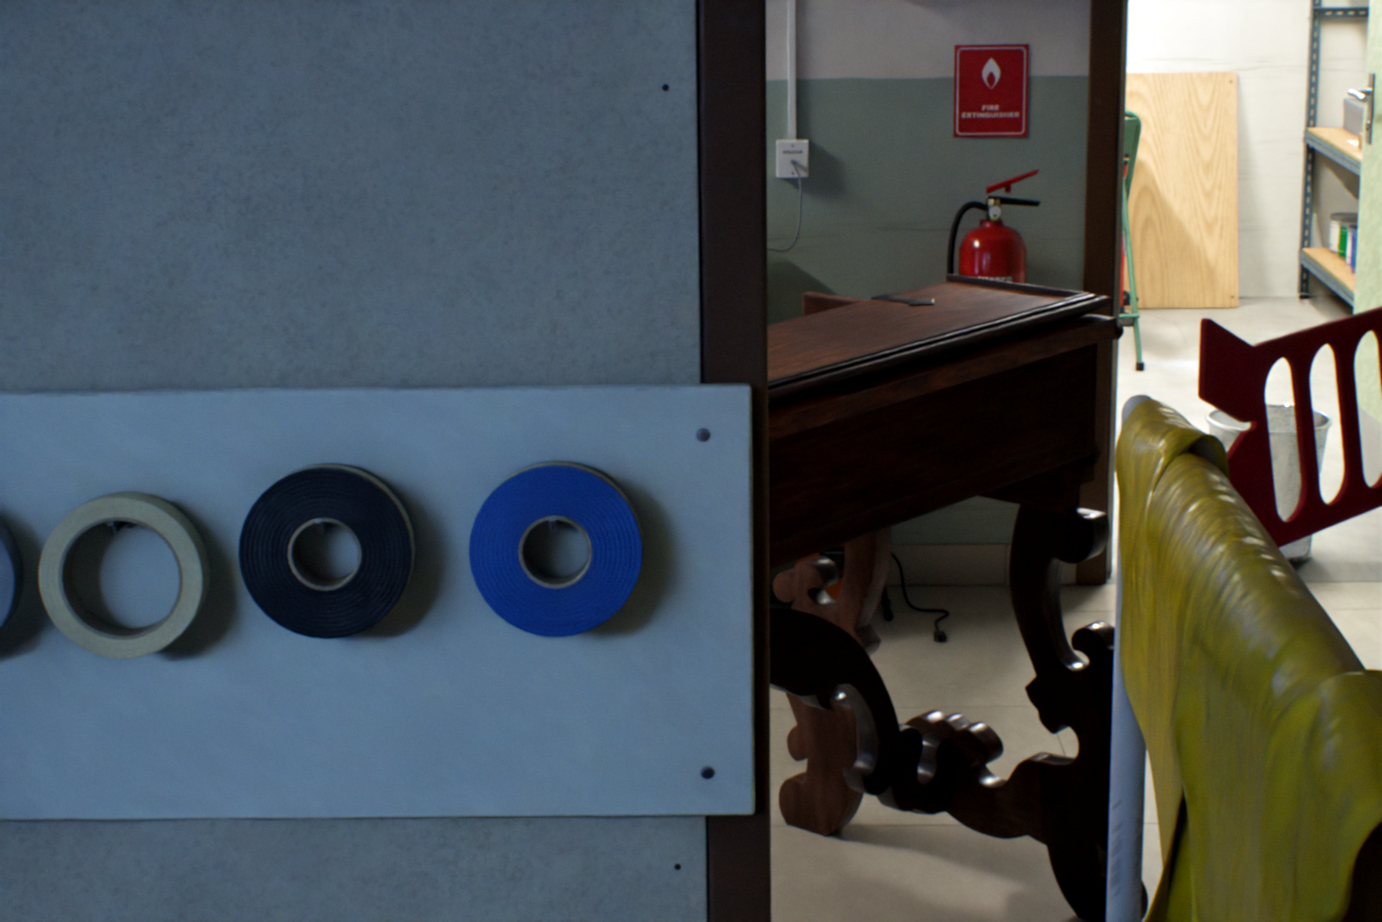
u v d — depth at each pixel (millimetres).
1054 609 4090
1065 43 5597
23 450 1595
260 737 1640
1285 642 1267
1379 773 1098
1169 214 8930
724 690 1628
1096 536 3978
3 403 1587
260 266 1578
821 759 4472
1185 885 1505
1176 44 8910
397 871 1677
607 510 1569
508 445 1590
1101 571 5885
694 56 1542
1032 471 3905
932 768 4244
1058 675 4083
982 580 5898
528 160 1559
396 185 1564
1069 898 4180
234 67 1548
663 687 1628
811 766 4492
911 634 5575
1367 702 1156
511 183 1563
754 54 1540
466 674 1628
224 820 1670
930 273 5728
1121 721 1847
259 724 1638
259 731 1639
